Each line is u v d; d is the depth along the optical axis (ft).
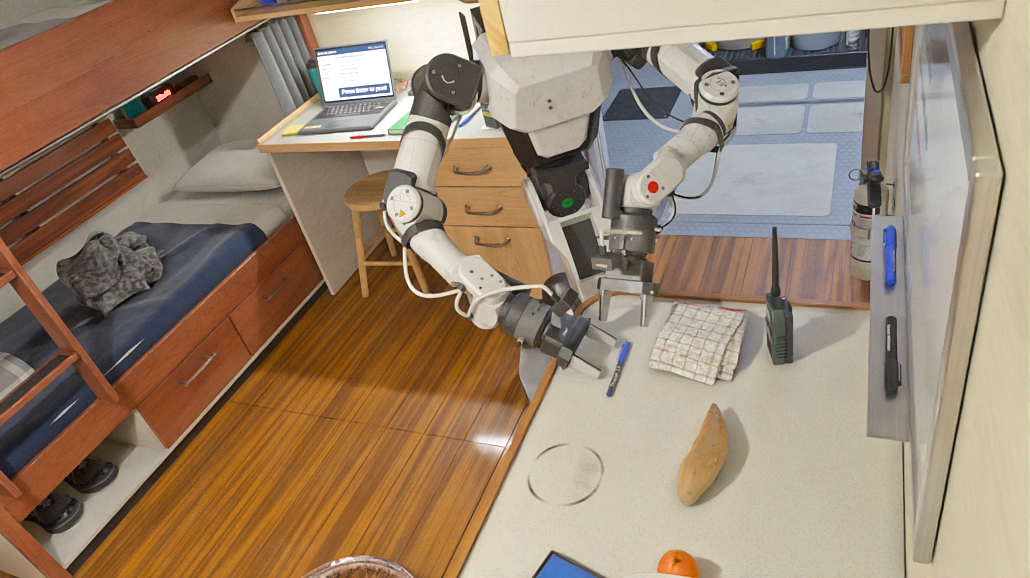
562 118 5.170
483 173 8.128
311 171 9.993
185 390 8.418
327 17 9.826
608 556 3.568
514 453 4.198
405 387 8.611
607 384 4.512
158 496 8.043
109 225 10.248
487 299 4.566
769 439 3.917
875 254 3.612
